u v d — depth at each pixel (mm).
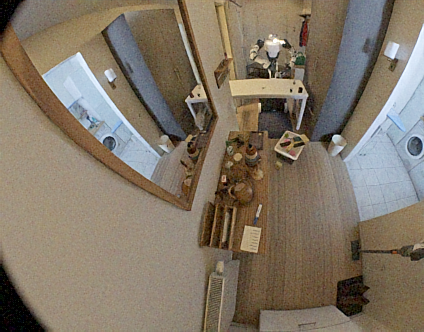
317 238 1194
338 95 1300
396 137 1660
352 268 878
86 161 137
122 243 184
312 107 1846
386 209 1172
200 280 500
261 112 2604
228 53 1856
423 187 981
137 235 235
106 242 145
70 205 93
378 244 766
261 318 608
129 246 200
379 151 1749
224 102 1019
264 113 2576
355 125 1421
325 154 1865
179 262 380
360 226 1120
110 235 161
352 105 1364
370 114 1109
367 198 1342
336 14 724
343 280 818
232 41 1712
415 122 1180
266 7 2518
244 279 1012
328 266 970
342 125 1668
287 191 1599
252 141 1084
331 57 1063
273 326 492
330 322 409
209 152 760
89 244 107
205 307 466
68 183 97
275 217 1419
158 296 219
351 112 1453
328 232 1210
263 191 826
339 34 803
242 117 2569
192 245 500
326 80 1282
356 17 588
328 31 967
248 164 928
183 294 336
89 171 143
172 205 407
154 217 312
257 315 733
